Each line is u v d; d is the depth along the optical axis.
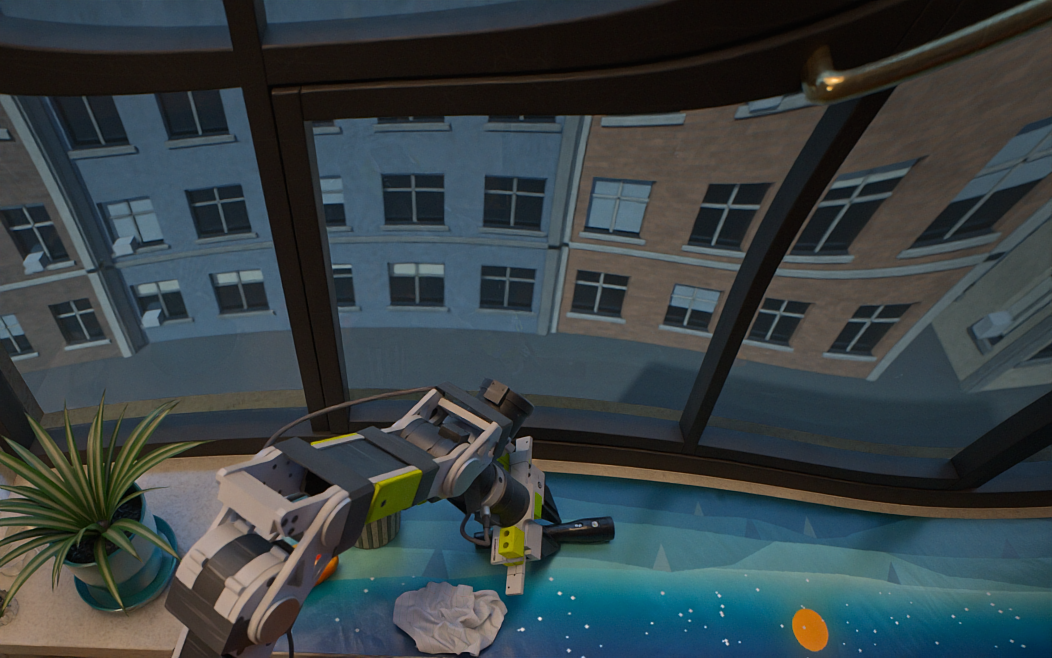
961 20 0.415
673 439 0.830
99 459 0.734
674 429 0.837
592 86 0.424
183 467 0.933
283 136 0.474
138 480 0.932
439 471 0.589
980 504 0.830
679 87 0.423
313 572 0.513
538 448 0.880
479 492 0.696
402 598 0.821
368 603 0.829
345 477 0.485
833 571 0.808
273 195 0.540
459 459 0.600
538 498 0.765
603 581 0.822
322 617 0.826
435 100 0.440
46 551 0.705
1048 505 0.829
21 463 0.696
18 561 0.896
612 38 0.407
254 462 0.474
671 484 0.873
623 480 0.878
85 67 0.440
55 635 0.844
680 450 0.843
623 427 0.840
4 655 1.547
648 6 0.396
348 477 0.486
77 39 0.438
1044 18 0.393
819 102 0.406
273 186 0.529
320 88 0.438
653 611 0.802
